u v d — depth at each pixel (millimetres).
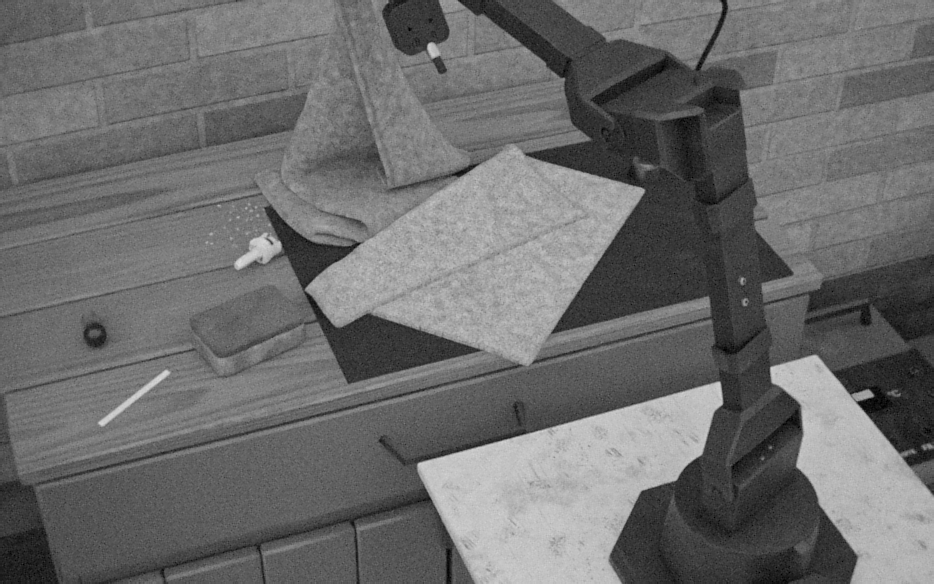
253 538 1479
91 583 1434
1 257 1527
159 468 1348
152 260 1526
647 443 1403
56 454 1307
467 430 1467
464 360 1415
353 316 1451
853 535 1314
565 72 1129
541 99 1779
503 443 1400
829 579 1204
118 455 1320
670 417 1430
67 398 1364
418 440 1450
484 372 1427
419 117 1552
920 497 1350
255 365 1404
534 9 1149
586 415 1519
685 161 1074
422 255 1521
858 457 1390
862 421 1429
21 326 1442
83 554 1378
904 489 1358
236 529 1433
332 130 1551
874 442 1406
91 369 1397
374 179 1611
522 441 1402
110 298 1478
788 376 1478
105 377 1387
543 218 1576
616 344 1474
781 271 1528
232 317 1408
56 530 1347
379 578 1557
